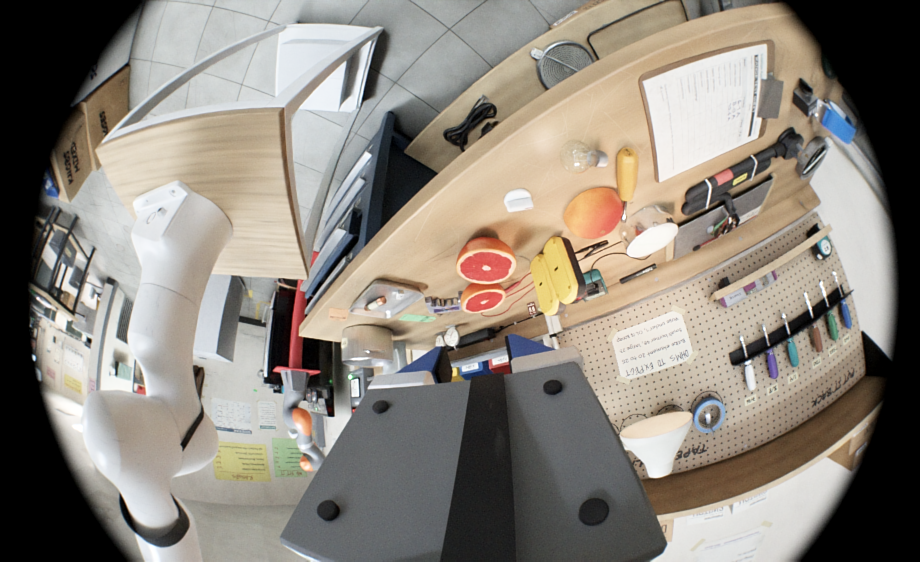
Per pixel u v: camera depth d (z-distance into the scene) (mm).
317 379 1883
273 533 1203
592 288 668
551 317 892
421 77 786
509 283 656
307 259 446
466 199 356
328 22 451
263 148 188
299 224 350
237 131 155
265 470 2062
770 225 358
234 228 279
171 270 163
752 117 141
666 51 122
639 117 219
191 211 189
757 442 269
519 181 332
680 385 538
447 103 925
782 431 206
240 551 658
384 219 722
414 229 405
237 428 2063
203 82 394
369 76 732
